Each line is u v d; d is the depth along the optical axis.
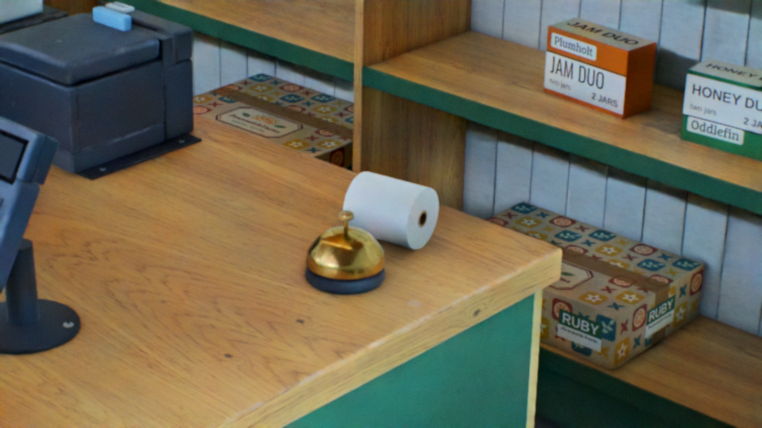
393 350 1.744
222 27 3.651
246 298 1.802
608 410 3.277
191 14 3.705
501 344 1.928
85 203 2.011
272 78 4.048
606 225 3.557
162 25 2.157
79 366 1.666
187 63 2.164
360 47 3.404
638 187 3.475
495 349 1.922
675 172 2.989
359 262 1.806
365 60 3.418
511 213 3.604
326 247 1.813
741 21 3.208
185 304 1.787
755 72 3.045
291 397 1.643
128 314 1.764
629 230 3.521
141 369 1.663
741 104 3.008
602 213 3.554
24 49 2.071
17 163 1.628
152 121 2.147
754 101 2.991
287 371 1.665
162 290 1.814
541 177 3.634
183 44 2.150
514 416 1.992
